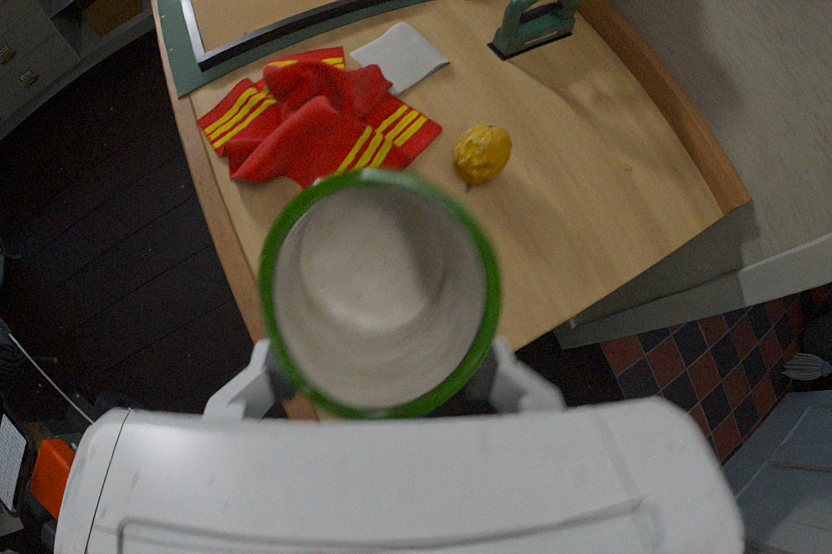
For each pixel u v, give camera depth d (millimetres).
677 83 514
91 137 1425
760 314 1489
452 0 568
